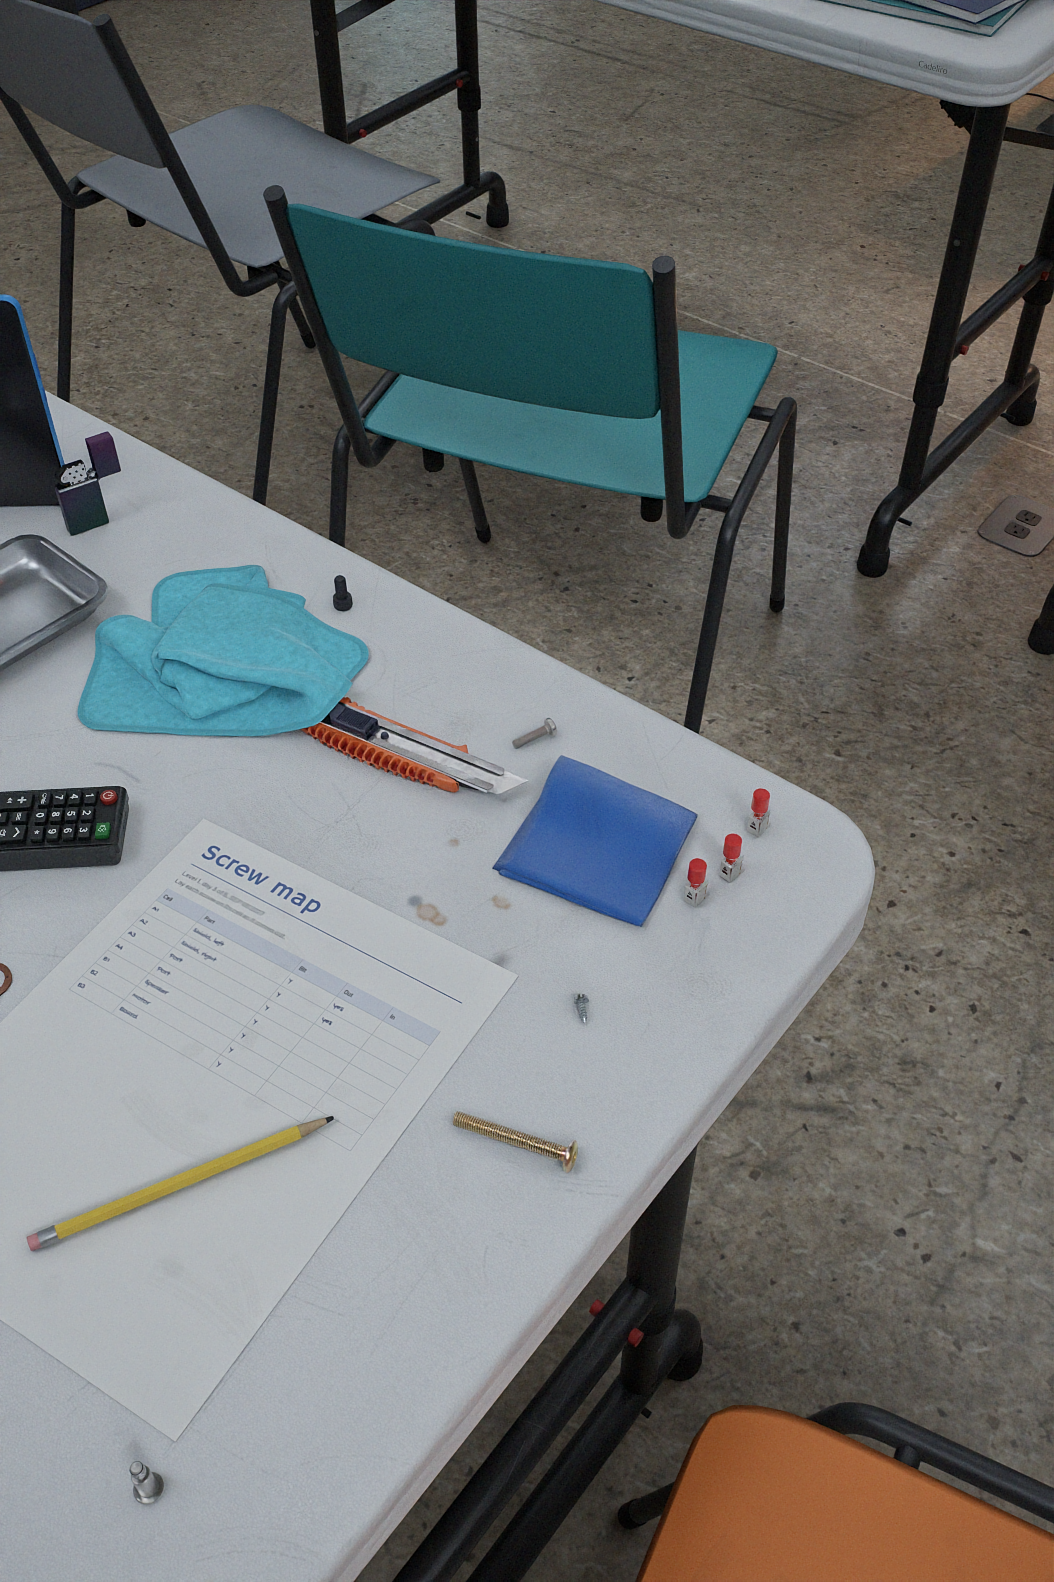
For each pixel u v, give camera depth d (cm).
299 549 103.1
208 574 101.1
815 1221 147.7
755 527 223.2
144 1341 65.4
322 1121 72.1
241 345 259.1
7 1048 75.8
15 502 106.3
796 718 195.7
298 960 79.3
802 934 80.3
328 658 95.2
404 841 85.0
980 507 226.0
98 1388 64.1
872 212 290.0
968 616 209.1
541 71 336.8
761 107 322.9
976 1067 159.5
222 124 214.0
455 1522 99.1
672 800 87.0
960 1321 140.8
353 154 209.4
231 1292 66.9
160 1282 67.3
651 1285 108.7
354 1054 75.3
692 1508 88.0
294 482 231.9
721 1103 76.7
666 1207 99.5
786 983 78.2
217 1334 65.6
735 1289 143.1
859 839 84.9
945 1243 146.1
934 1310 141.5
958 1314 141.2
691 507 155.4
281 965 79.1
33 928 81.0
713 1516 87.4
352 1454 62.2
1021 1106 156.3
